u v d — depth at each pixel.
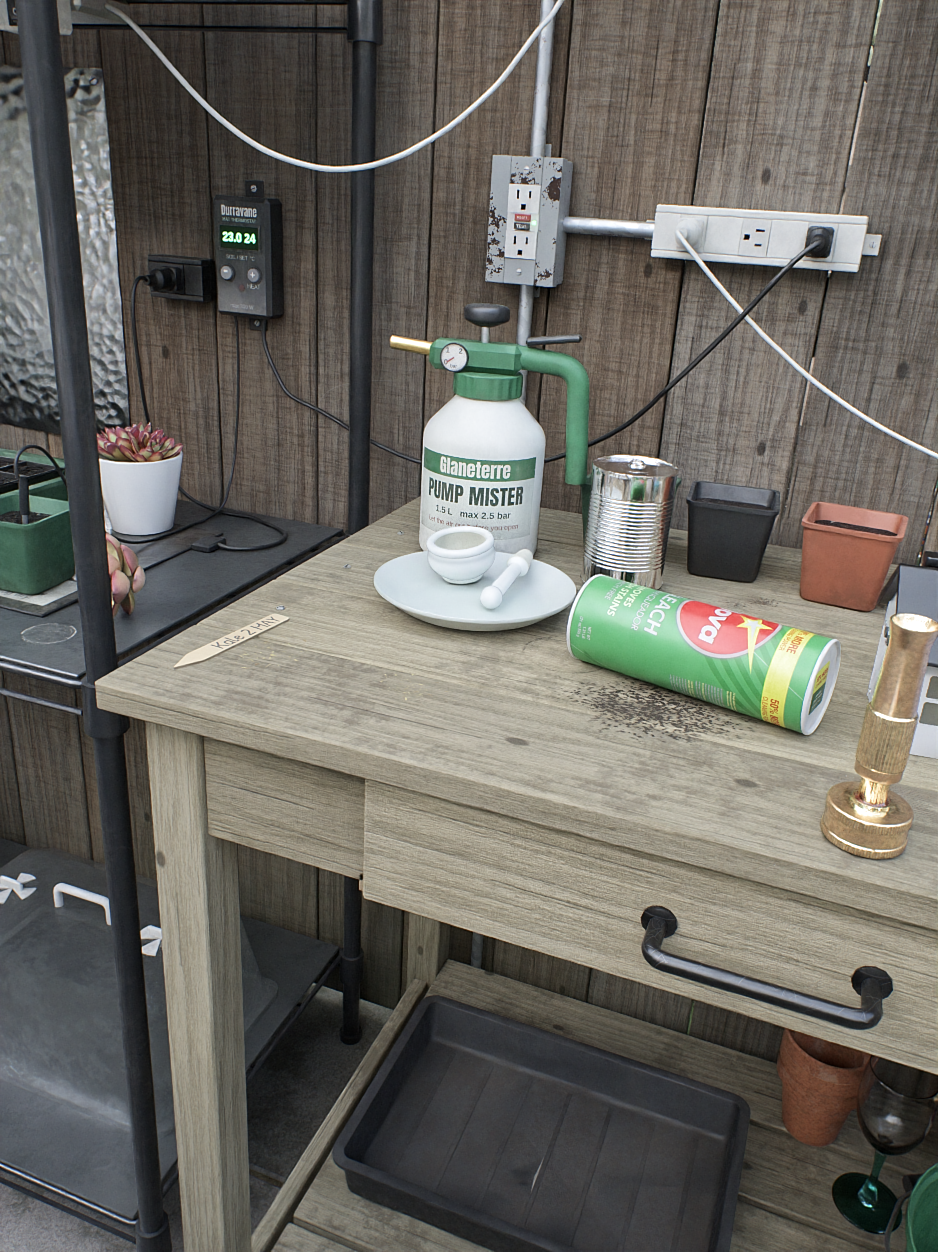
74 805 1.643
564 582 0.869
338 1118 1.180
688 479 1.098
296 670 0.724
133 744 1.546
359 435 1.160
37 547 0.949
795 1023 0.593
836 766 0.644
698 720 0.688
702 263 0.920
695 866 0.580
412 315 1.146
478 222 1.083
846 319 0.988
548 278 1.035
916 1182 0.900
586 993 1.399
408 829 0.647
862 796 0.555
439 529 0.941
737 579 0.952
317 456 1.260
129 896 0.899
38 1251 1.204
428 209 1.099
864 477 1.032
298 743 0.644
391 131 1.083
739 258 0.975
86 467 0.745
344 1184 1.083
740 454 1.069
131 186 1.218
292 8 1.076
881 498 1.033
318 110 1.104
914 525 1.031
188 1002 0.810
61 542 0.981
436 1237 1.034
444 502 0.928
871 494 1.035
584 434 0.929
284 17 1.083
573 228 1.032
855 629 0.861
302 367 1.219
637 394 1.086
